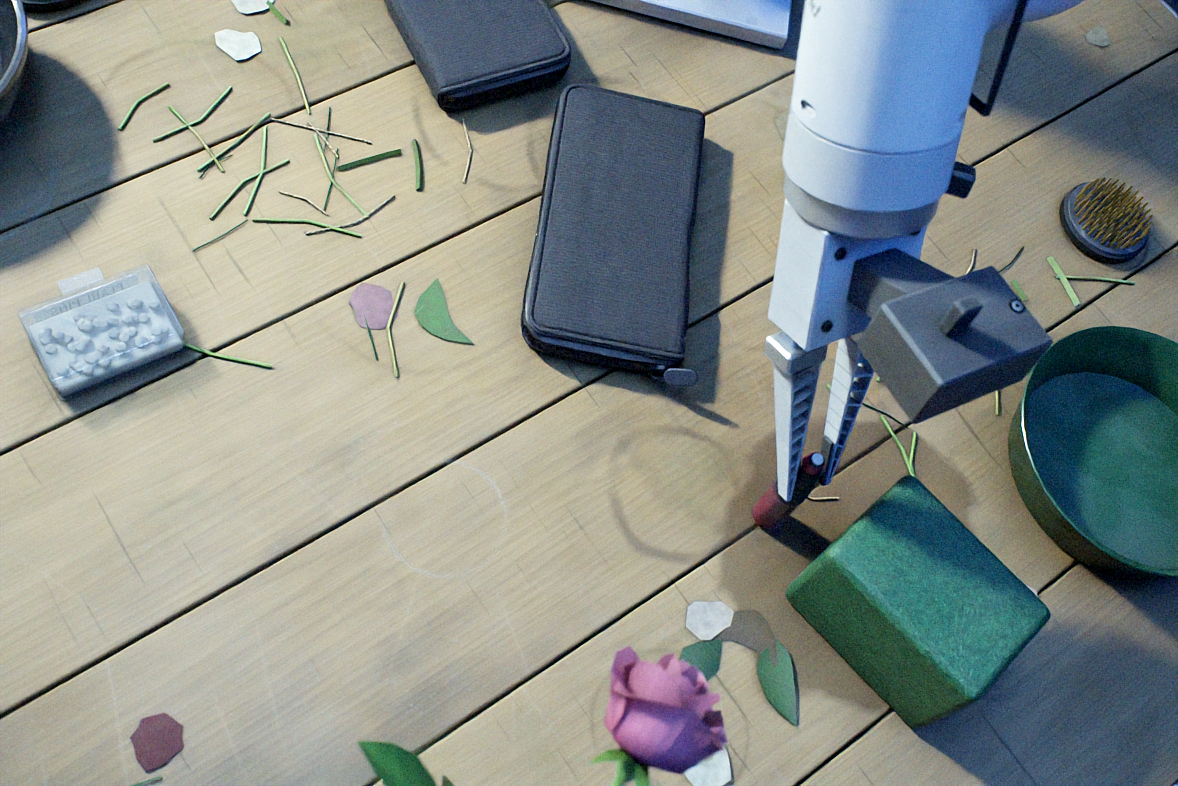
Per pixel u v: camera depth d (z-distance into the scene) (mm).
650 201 807
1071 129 947
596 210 796
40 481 678
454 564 703
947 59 503
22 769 614
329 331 751
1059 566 779
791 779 687
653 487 748
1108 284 887
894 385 549
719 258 831
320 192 792
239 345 735
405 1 840
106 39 811
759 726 697
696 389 783
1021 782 712
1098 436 823
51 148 768
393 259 781
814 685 713
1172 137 965
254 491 699
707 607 720
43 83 787
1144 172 942
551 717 676
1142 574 760
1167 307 888
